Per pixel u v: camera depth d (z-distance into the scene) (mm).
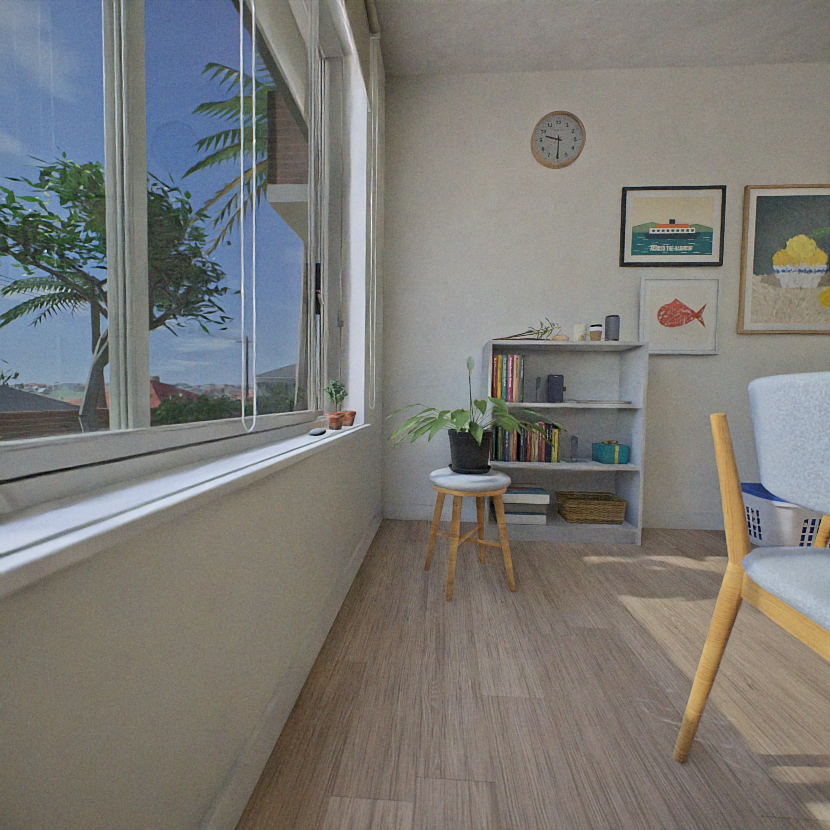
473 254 2355
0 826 331
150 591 499
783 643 1248
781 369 2281
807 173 2229
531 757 840
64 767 387
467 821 711
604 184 2295
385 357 2411
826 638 595
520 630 1297
